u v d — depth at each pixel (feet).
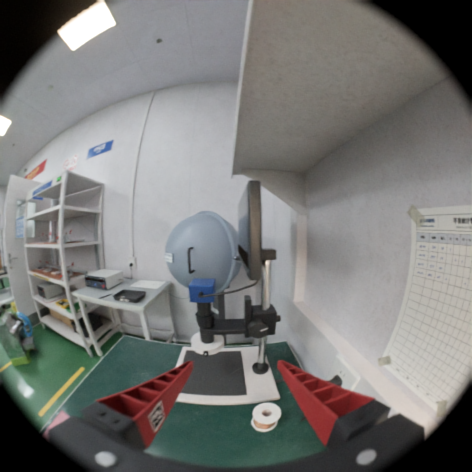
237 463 0.292
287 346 1.775
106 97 3.561
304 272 1.663
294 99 0.546
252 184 0.834
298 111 0.635
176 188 4.701
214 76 4.134
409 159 0.381
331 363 0.808
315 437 0.425
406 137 0.349
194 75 3.944
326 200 1.241
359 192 0.824
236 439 0.534
